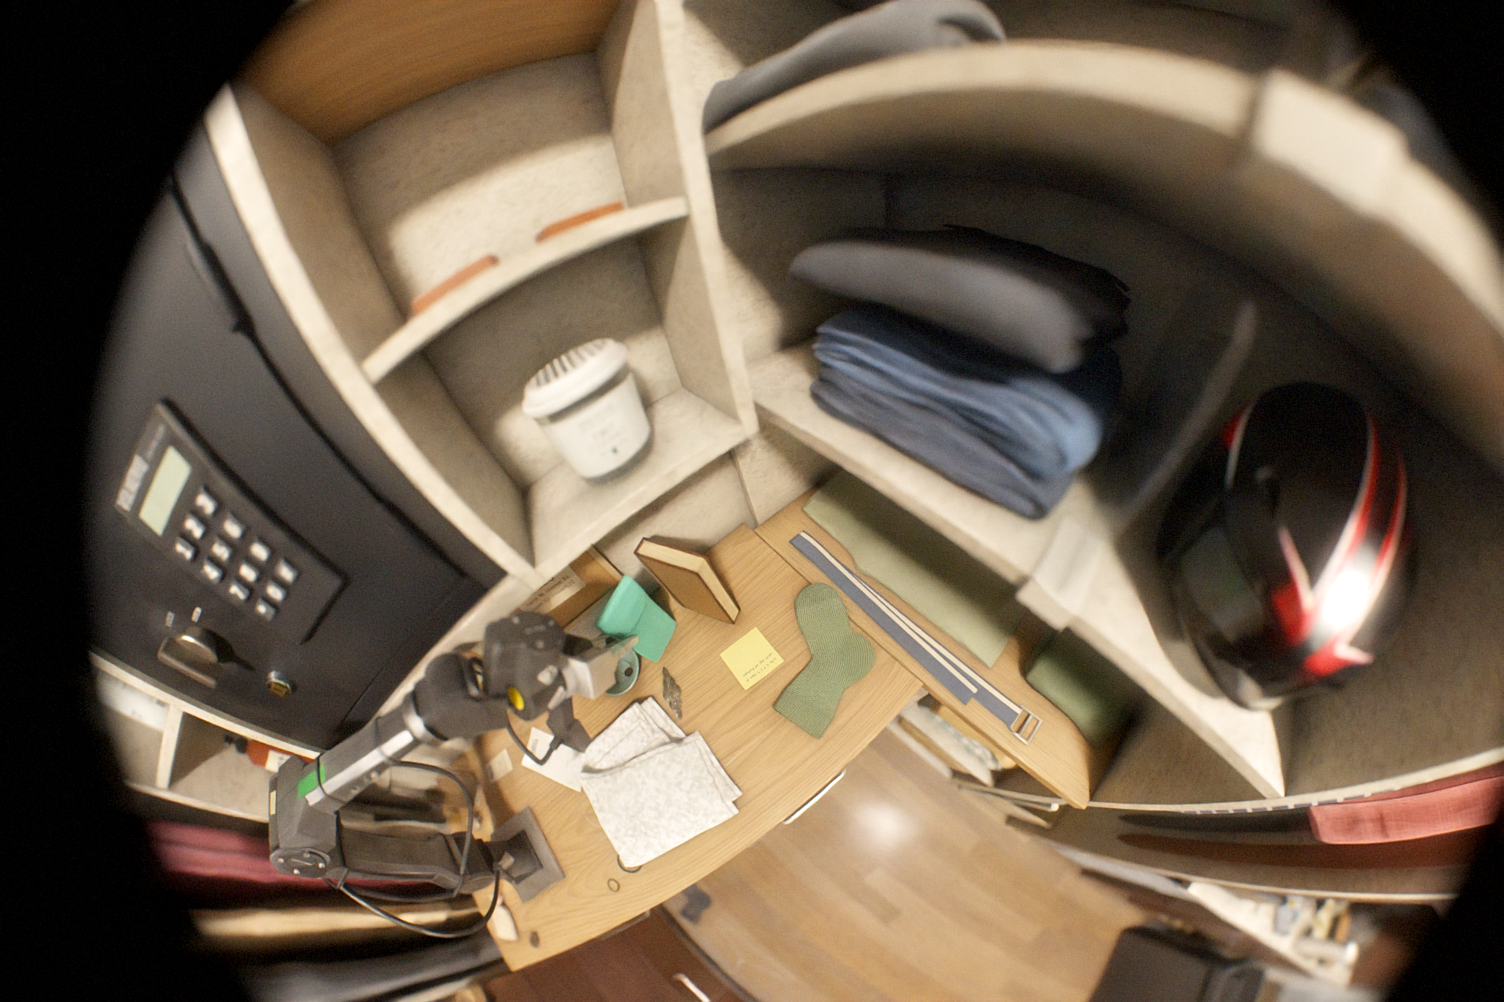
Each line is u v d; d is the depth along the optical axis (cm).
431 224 8.5
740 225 28.8
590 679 27.8
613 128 13.3
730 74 13.5
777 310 40.4
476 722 15.8
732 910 69.8
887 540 58.5
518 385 24.9
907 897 71.1
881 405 28.8
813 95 8.3
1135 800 21.1
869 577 57.4
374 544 10.5
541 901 20.3
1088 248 24.2
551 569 25.2
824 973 51.1
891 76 5.9
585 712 43.7
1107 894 49.2
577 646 28.9
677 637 52.5
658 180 16.0
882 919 66.0
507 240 15.3
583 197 17.6
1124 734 33.5
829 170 29.2
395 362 8.2
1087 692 36.3
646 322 32.0
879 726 42.3
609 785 34.1
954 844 82.5
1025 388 19.3
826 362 31.2
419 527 13.8
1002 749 38.5
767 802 36.3
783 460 60.3
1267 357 12.5
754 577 59.0
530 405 20.7
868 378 28.5
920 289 17.1
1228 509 10.6
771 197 28.2
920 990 41.5
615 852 29.4
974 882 70.6
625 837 29.1
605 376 22.2
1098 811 49.1
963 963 47.1
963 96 5.9
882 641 50.3
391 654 13.0
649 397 38.4
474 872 13.7
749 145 14.6
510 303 19.5
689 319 27.6
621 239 23.3
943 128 10.5
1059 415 18.2
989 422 21.4
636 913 23.2
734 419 34.2
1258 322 11.6
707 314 24.7
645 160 14.9
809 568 59.4
